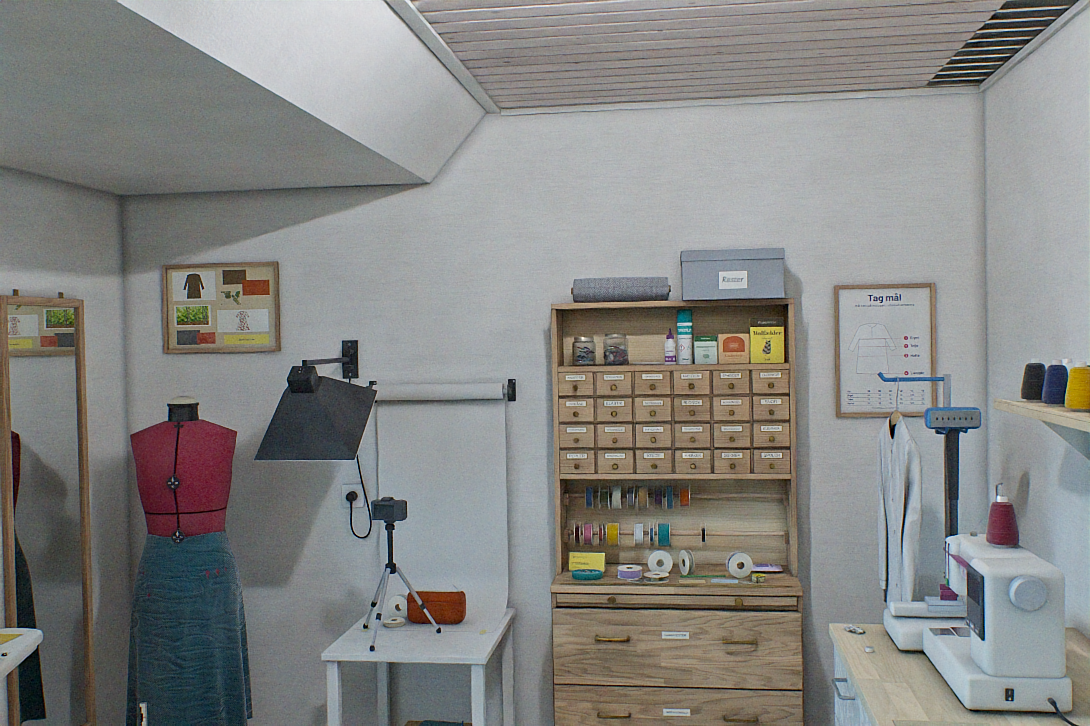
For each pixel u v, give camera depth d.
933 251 3.528
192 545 3.461
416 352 3.779
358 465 3.801
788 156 3.585
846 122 3.556
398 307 3.784
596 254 3.682
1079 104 2.646
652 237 3.654
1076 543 2.717
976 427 2.926
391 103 2.937
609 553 3.683
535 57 3.021
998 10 2.659
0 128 2.664
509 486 3.744
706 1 2.540
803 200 3.582
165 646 3.423
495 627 3.482
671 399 3.473
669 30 2.784
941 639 2.378
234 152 3.067
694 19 2.686
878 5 2.598
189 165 3.277
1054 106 2.824
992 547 2.305
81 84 2.230
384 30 2.573
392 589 3.767
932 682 2.331
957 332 3.524
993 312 3.419
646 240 3.657
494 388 3.658
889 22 2.745
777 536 3.603
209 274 3.871
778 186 3.592
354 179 3.631
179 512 3.447
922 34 2.873
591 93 3.486
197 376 3.894
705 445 3.450
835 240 3.570
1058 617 2.103
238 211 3.857
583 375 3.498
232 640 3.498
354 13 2.384
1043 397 2.486
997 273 3.368
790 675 3.275
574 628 3.364
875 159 3.546
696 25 2.737
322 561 3.846
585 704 3.366
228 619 3.492
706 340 3.483
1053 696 2.108
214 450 3.480
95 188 3.722
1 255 3.231
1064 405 2.465
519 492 3.740
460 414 3.732
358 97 2.726
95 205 3.750
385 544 3.781
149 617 3.443
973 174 3.504
